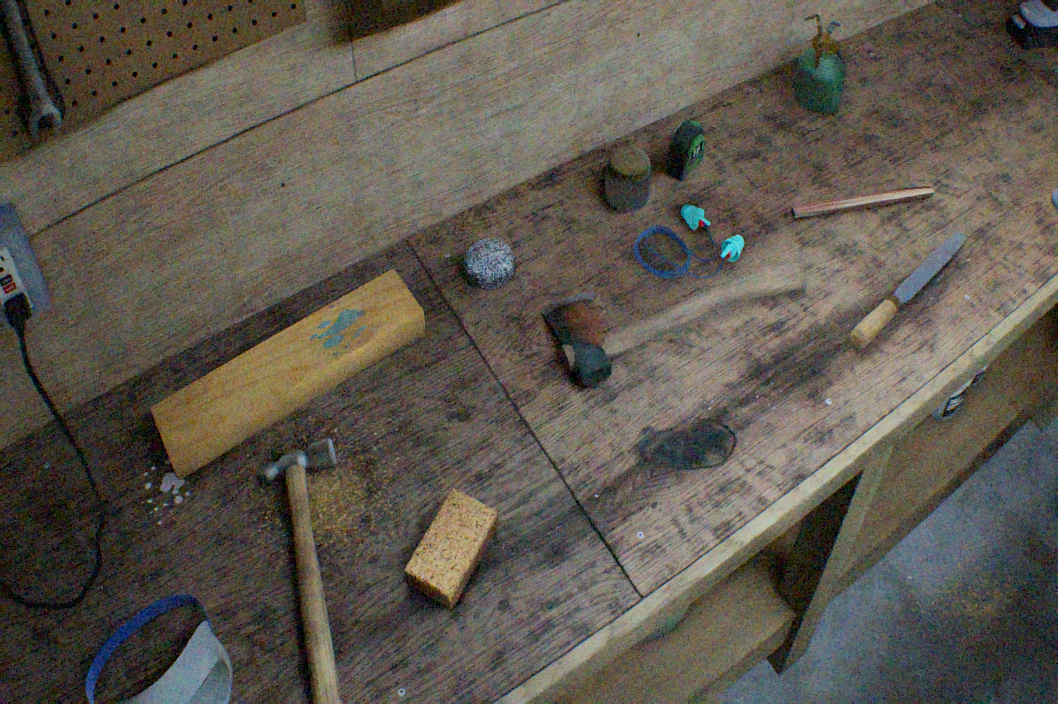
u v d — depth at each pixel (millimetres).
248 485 1067
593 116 1420
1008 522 2057
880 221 1347
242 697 903
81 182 977
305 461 1062
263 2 971
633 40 1373
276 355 1141
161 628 949
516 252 1307
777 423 1117
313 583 961
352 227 1267
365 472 1079
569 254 1304
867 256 1300
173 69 950
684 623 1698
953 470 1894
